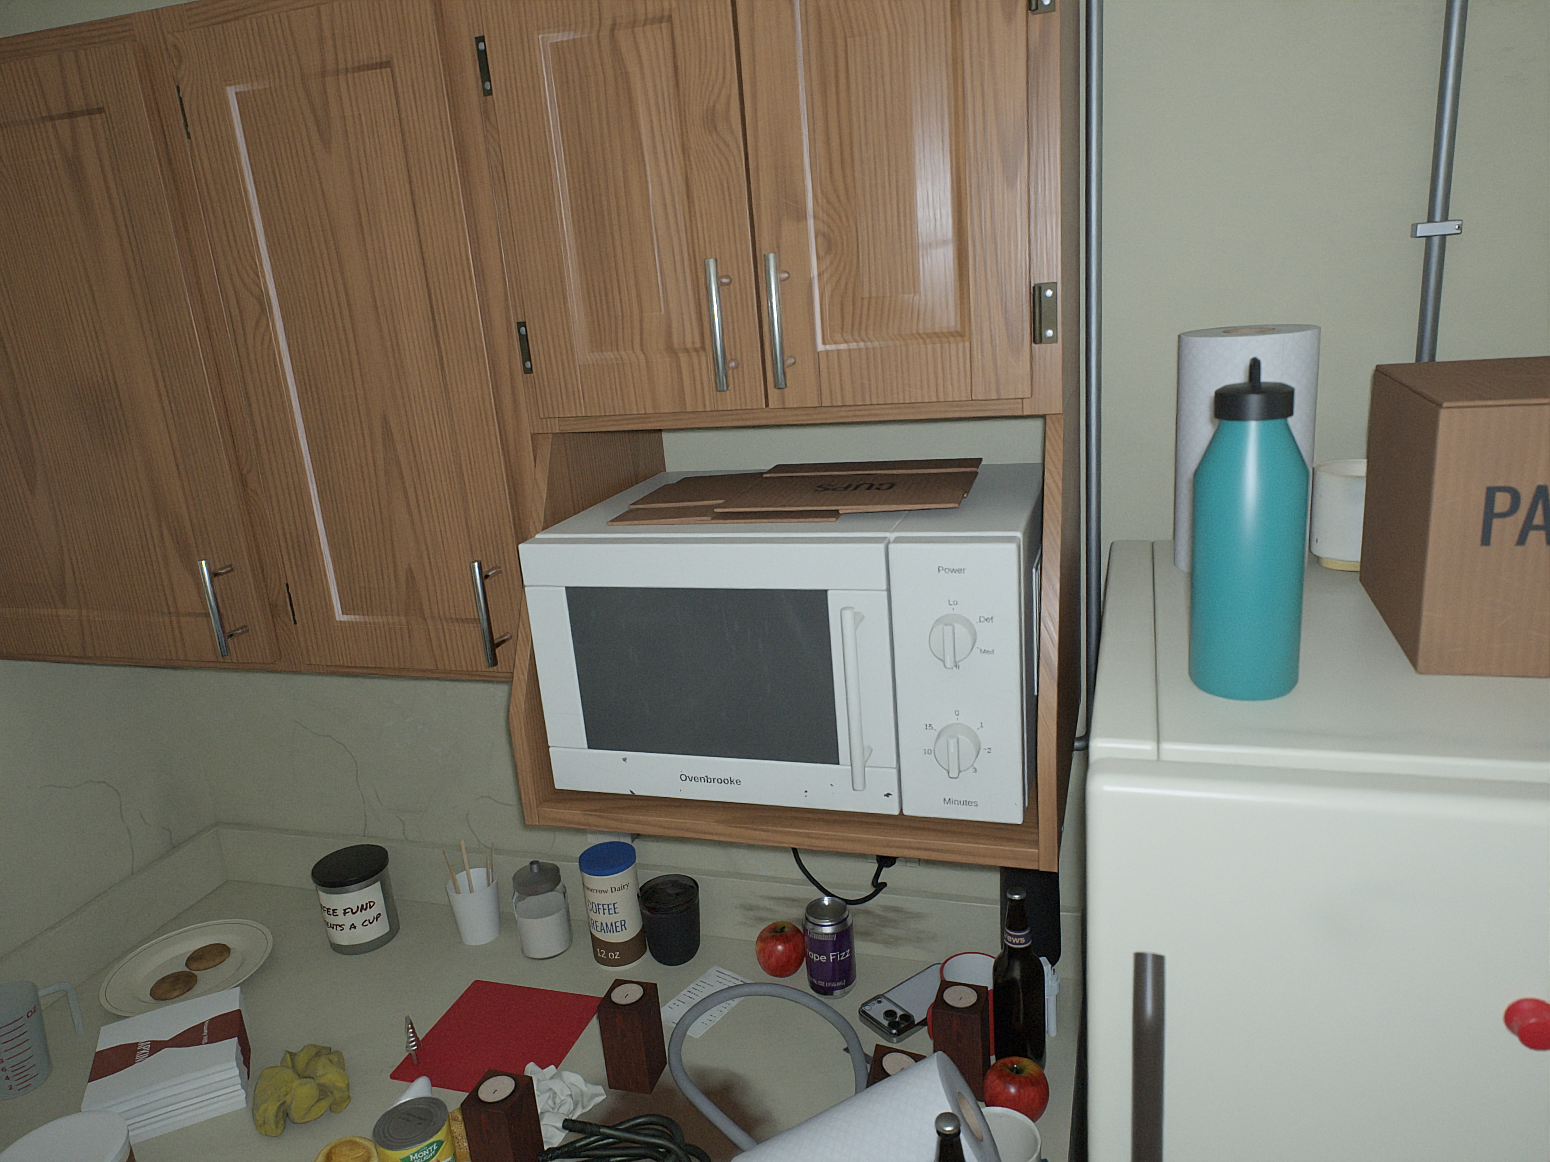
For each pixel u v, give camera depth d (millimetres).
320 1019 1512
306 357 1188
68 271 1248
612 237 1041
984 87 905
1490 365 907
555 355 1093
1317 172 1126
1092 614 1303
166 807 1805
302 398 1210
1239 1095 736
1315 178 1128
